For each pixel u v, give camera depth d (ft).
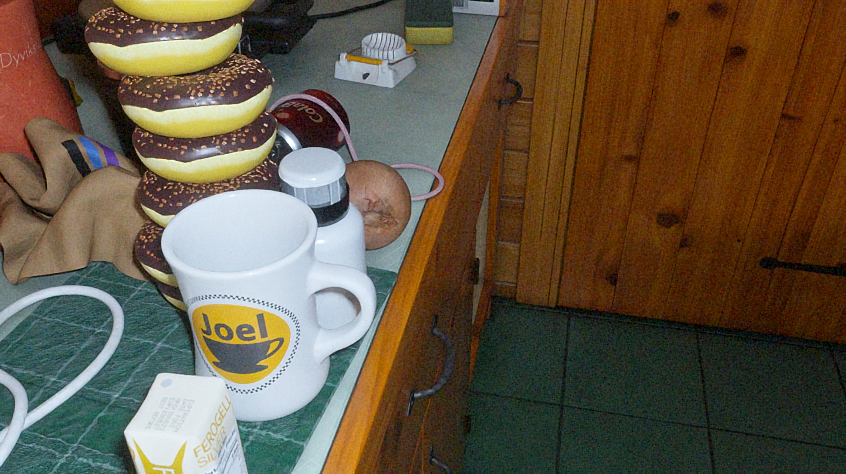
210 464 1.137
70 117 2.333
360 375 1.678
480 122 2.867
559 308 6.370
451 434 3.668
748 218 5.521
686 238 5.726
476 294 5.881
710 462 5.068
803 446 5.175
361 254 1.709
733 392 5.587
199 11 1.408
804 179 5.260
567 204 5.776
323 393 1.612
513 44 4.500
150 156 1.556
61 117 2.287
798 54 4.794
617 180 5.571
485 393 5.589
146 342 1.742
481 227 5.770
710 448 5.170
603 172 5.558
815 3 4.602
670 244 5.785
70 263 1.871
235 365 1.458
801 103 4.965
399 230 1.976
